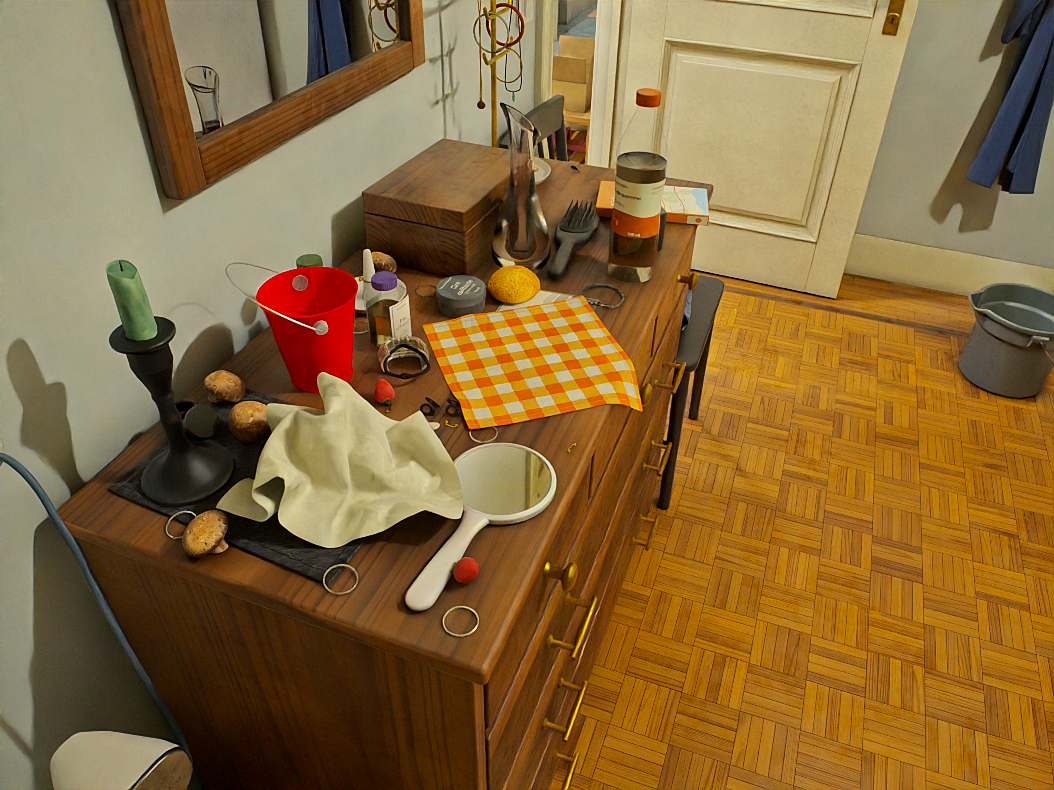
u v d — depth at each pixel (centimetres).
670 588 181.2
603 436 101.6
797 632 171.8
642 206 107.8
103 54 73.6
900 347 261.8
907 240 288.3
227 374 90.6
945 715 155.8
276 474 71.3
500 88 168.1
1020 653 167.3
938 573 185.1
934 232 283.1
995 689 160.4
